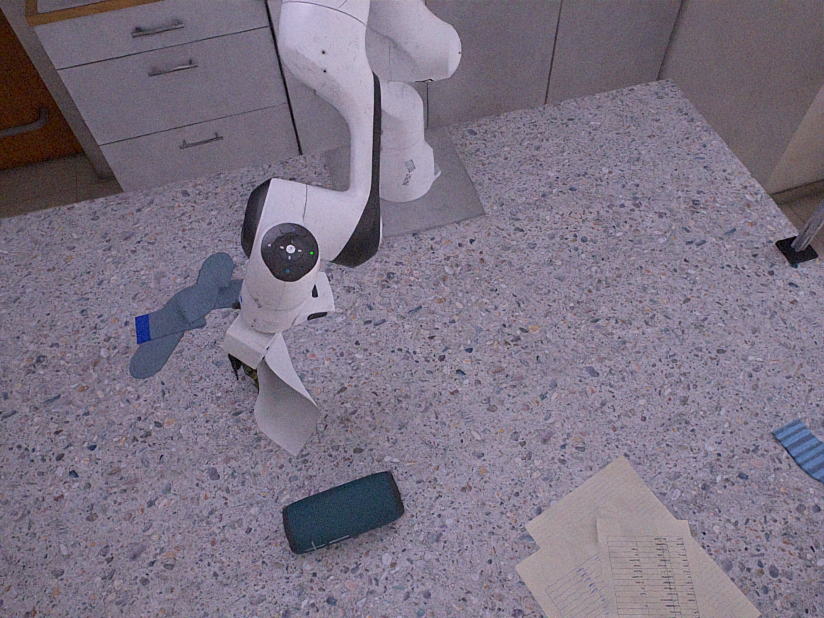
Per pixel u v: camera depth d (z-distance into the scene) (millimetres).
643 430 1131
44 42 1958
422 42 1133
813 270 1319
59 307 1324
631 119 1603
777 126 2285
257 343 915
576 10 2446
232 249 1400
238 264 1375
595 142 1559
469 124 1611
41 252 1412
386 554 1025
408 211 1432
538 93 2711
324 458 1120
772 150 2339
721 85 2499
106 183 2731
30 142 2734
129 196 1503
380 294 1318
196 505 1079
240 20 2093
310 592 996
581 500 1063
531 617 966
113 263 1387
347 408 1173
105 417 1178
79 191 2709
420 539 1036
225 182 1519
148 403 1192
